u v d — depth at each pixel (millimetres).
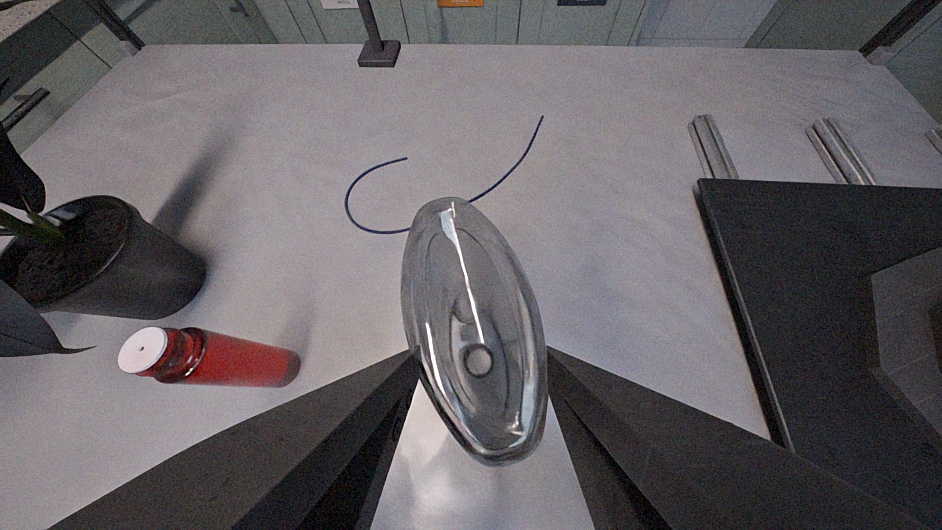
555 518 209
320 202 349
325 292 296
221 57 503
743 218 288
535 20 928
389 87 446
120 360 151
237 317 287
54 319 293
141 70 495
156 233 262
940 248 256
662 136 378
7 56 460
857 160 325
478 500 216
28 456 238
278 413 54
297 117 422
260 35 961
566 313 277
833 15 1011
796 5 1142
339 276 303
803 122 381
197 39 766
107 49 582
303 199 352
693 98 410
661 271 293
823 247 270
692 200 331
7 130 439
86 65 553
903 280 244
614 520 59
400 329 276
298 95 445
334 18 965
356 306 288
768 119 386
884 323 229
